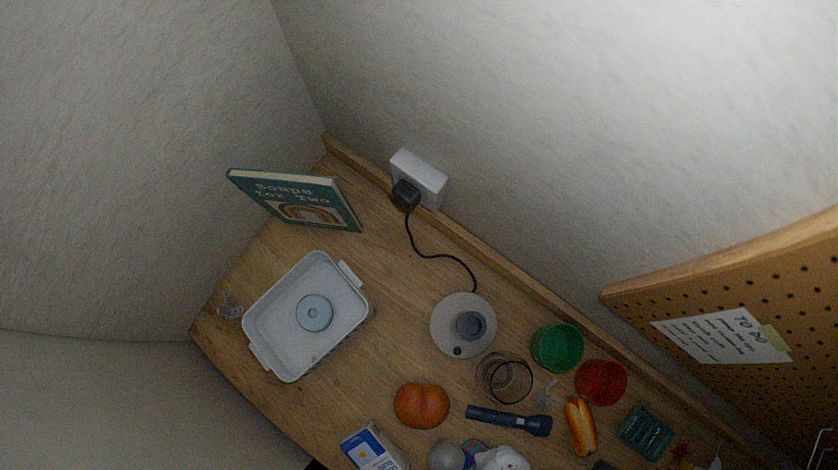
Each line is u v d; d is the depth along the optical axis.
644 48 0.133
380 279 0.592
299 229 0.612
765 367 0.205
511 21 0.175
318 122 0.572
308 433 0.508
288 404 0.521
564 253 0.394
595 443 0.482
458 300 0.554
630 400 0.536
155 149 0.299
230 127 0.395
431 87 0.290
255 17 0.311
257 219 0.585
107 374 0.283
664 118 0.158
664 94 0.145
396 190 0.446
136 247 0.340
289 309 0.494
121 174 0.268
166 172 0.334
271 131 0.477
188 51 0.263
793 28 0.061
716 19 0.091
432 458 0.422
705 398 0.442
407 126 0.387
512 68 0.210
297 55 0.400
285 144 0.529
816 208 0.103
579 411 0.502
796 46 0.065
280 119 0.478
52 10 0.093
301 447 0.499
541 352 0.560
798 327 0.141
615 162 0.217
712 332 0.241
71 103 0.165
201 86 0.310
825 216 0.095
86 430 0.179
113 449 0.196
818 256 0.100
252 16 0.306
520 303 0.587
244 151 0.450
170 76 0.262
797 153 0.098
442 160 0.405
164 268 0.413
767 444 0.375
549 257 0.435
